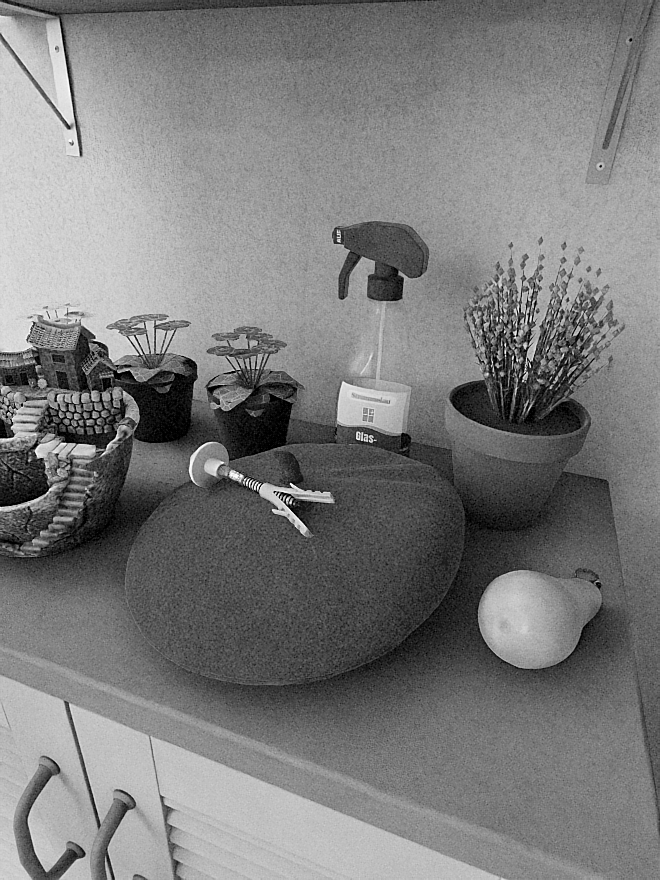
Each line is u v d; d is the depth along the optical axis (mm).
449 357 647
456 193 572
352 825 351
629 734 360
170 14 593
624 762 343
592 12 476
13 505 450
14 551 477
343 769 334
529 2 488
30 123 705
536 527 552
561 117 515
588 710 374
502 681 392
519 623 373
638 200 521
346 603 360
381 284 526
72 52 648
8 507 448
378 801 324
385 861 356
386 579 369
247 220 661
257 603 366
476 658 409
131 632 420
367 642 356
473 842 310
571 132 517
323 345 696
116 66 637
